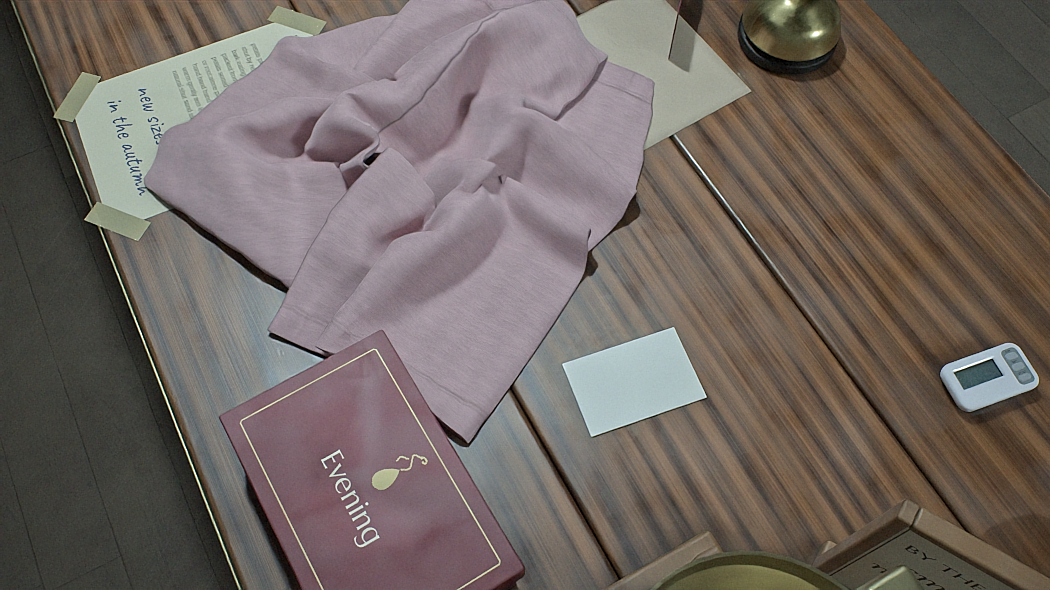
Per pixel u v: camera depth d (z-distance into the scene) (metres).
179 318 0.683
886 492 0.623
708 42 0.801
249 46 0.800
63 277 1.740
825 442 0.639
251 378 0.661
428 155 0.738
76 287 1.731
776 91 0.776
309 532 0.550
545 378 0.661
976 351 0.669
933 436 0.640
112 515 1.538
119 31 0.809
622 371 0.661
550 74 0.753
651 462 0.633
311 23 0.811
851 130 0.758
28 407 1.625
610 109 0.761
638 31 0.806
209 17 0.816
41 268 1.749
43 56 0.797
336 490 0.561
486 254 0.697
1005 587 0.450
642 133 0.750
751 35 0.774
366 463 0.569
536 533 0.611
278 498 0.559
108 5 0.823
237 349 0.672
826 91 0.776
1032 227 0.716
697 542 0.590
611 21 0.811
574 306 0.686
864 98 0.773
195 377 0.662
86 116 0.767
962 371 0.650
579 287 0.694
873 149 0.749
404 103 0.704
